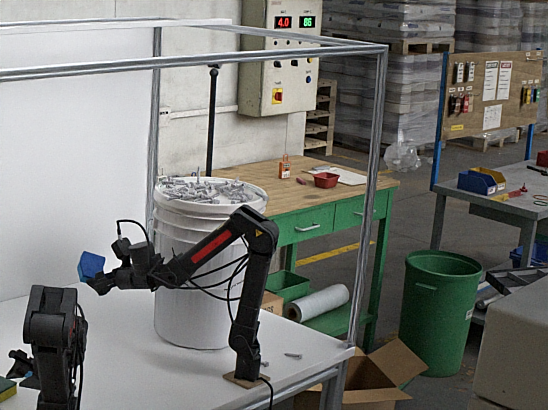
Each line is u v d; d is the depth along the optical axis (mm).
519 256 4803
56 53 2671
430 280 3964
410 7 8155
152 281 2302
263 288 2178
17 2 3432
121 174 2934
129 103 2882
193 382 2255
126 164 2937
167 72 3941
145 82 2900
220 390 2211
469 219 6610
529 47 9620
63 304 1723
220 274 2357
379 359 3568
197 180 2526
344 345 2428
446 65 4189
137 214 3019
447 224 6480
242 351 2208
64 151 2777
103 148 2864
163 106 3956
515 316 899
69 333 1700
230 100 4204
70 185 2822
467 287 3928
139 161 2967
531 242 3948
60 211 2824
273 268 4690
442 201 4337
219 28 2644
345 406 3362
